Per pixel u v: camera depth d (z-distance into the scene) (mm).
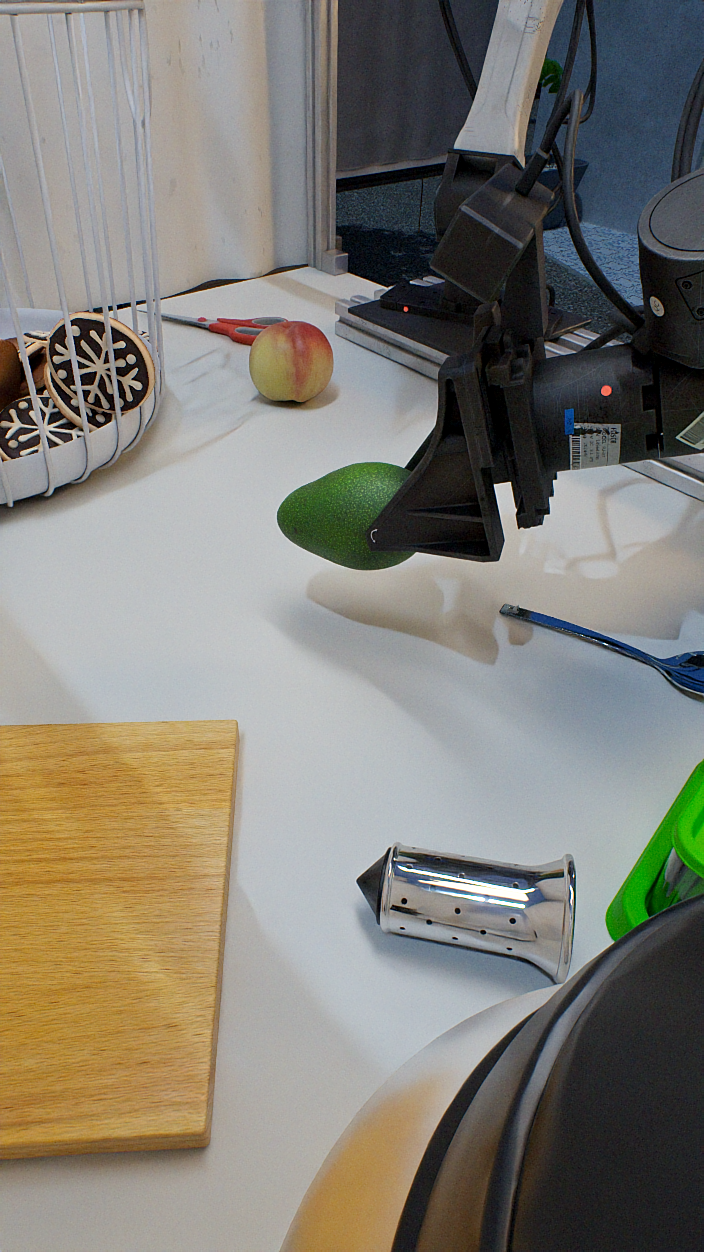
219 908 335
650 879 350
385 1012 321
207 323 908
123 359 573
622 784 416
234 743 407
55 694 454
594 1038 67
